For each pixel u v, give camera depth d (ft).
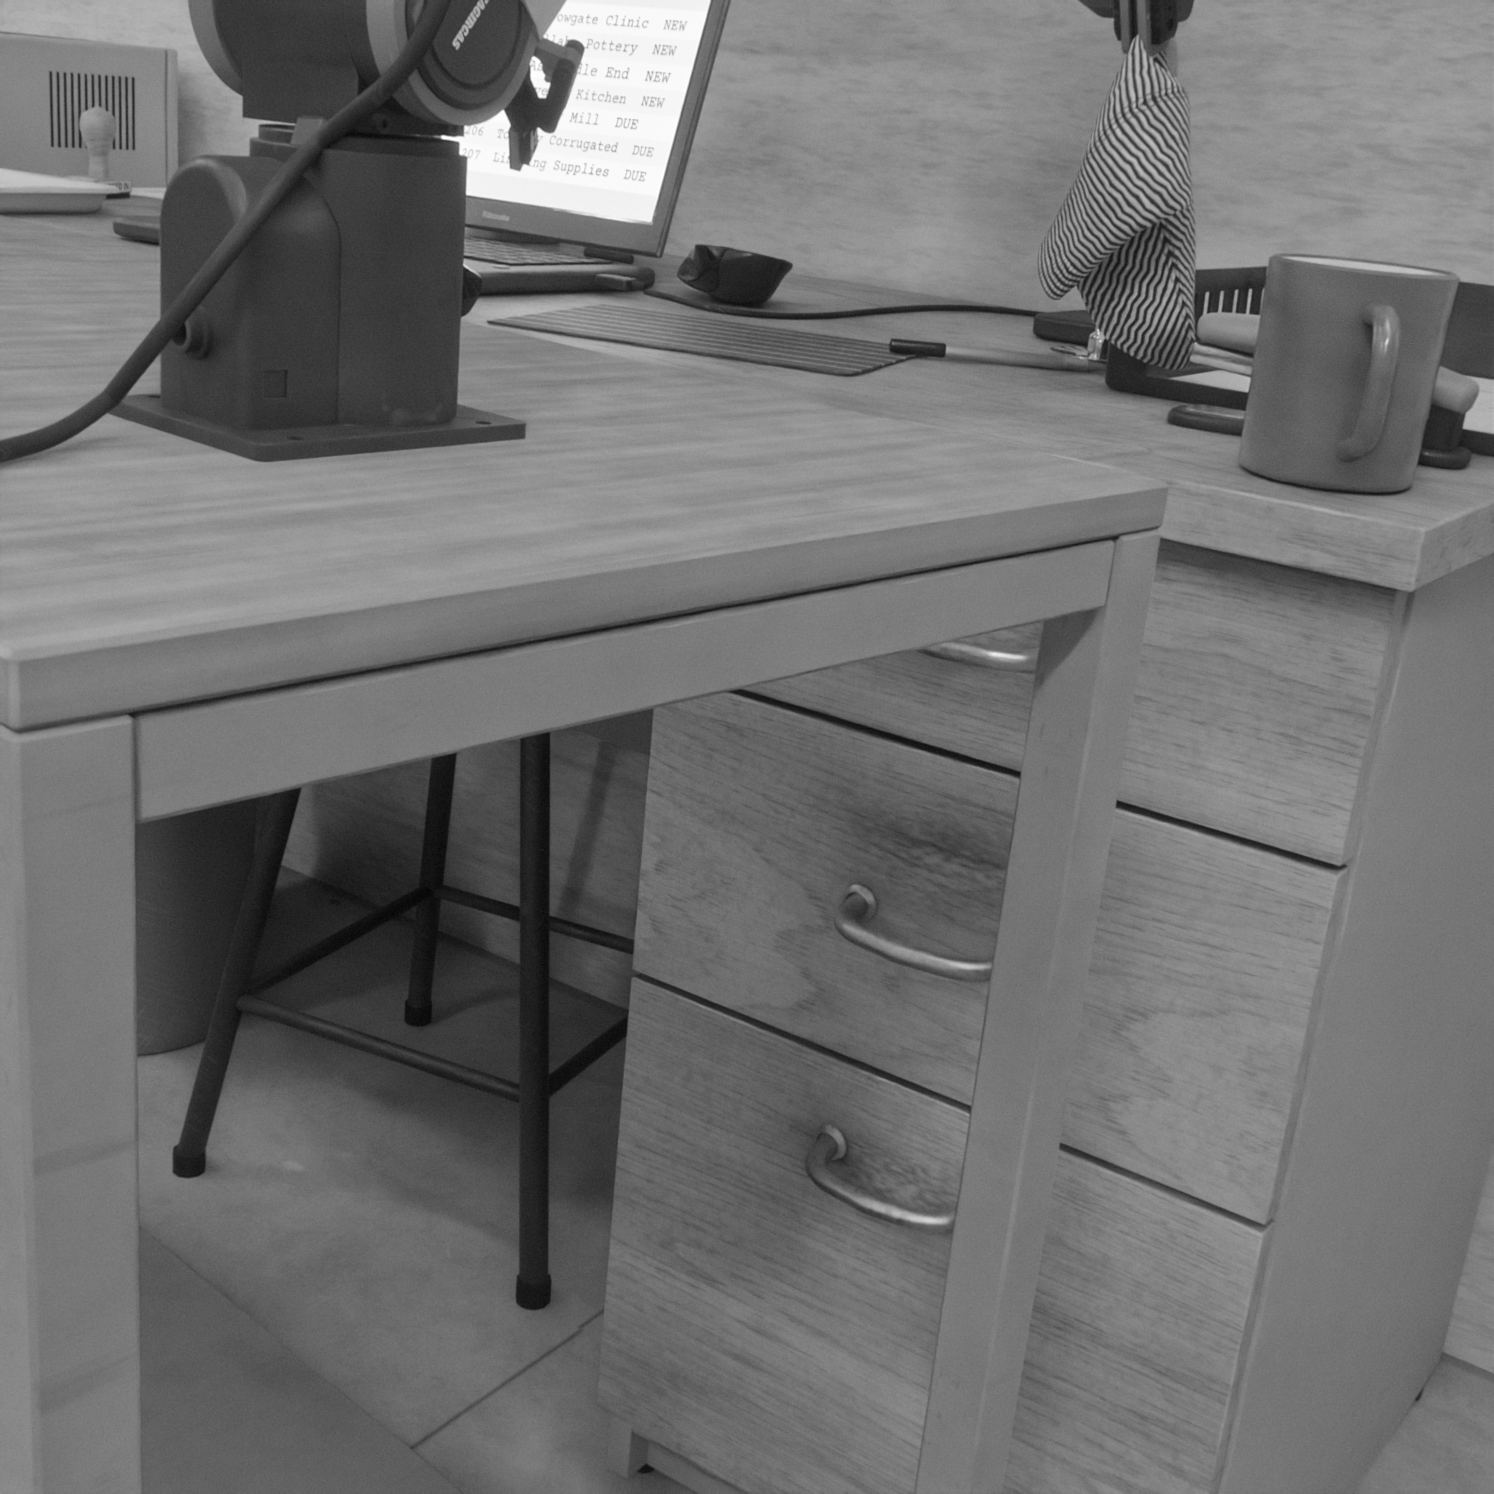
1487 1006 4.141
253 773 1.335
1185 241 3.452
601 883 6.361
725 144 5.471
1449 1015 3.833
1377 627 2.794
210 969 5.876
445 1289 4.869
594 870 6.367
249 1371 3.230
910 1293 3.560
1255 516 2.762
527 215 4.848
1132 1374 3.316
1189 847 3.041
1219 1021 3.076
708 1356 3.897
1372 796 2.922
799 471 1.967
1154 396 3.627
